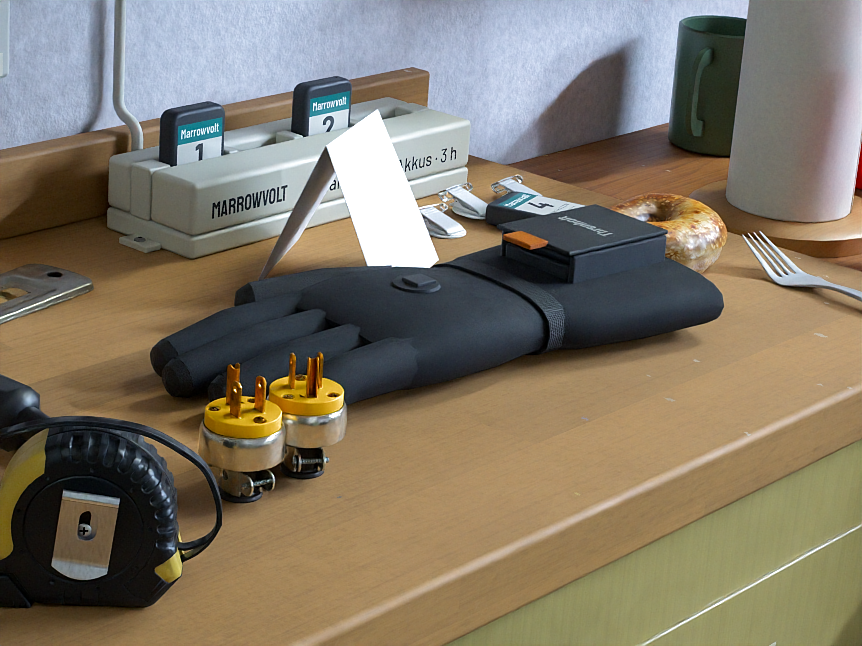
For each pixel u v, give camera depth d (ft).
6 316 3.849
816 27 4.867
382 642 2.977
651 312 3.899
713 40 5.598
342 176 4.006
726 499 3.596
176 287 4.083
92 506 2.809
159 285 4.087
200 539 2.924
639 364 3.877
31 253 4.205
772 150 4.983
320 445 3.277
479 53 5.326
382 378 3.545
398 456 3.427
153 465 2.855
